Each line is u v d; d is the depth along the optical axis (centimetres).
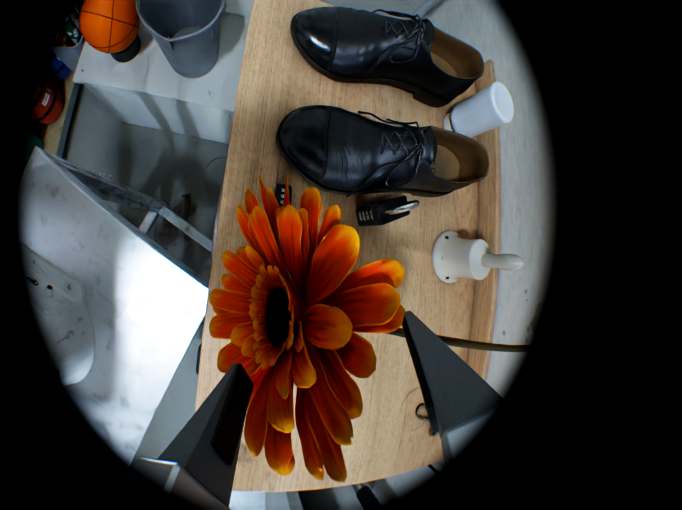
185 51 65.6
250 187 32.9
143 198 79.5
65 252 33.7
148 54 79.2
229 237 31.8
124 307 35.0
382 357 34.8
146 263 36.3
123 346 34.4
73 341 29.2
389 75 36.4
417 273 37.2
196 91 81.7
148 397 34.4
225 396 9.2
